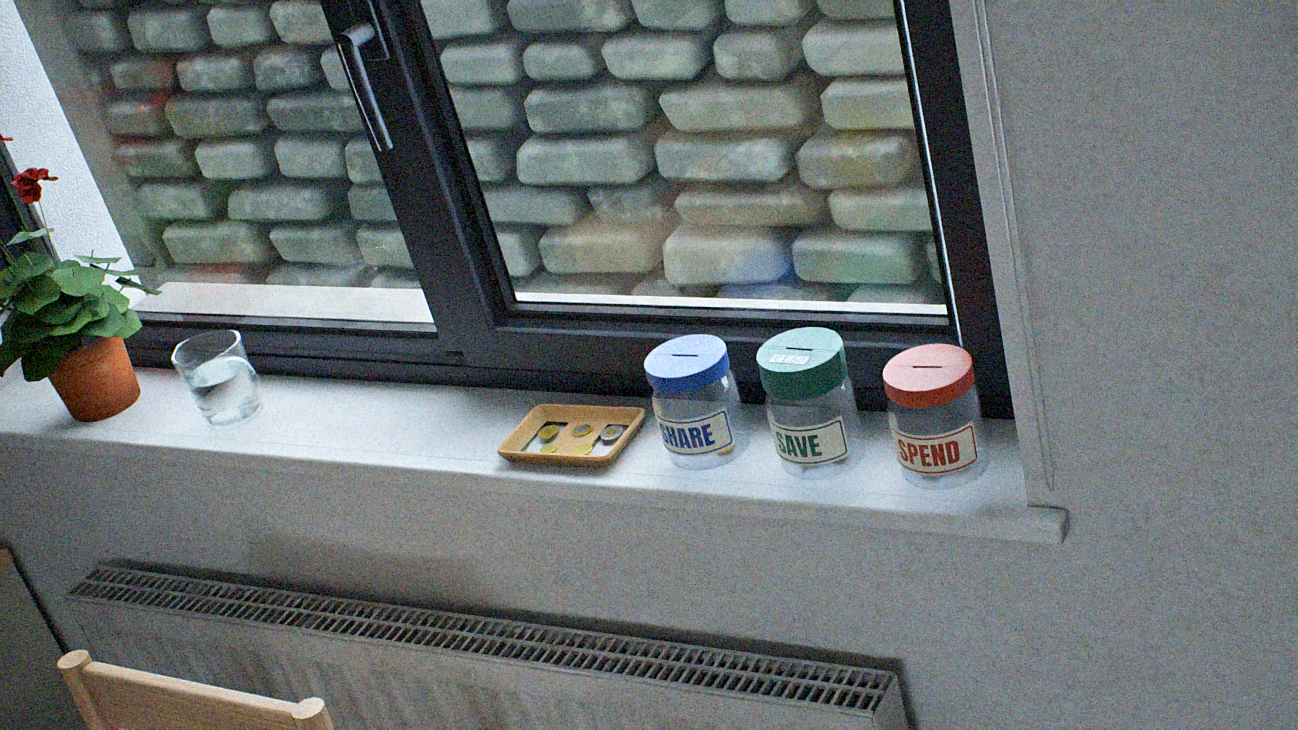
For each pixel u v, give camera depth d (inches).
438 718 79.65
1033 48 52.66
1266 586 60.57
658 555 72.77
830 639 71.33
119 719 69.24
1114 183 54.12
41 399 88.40
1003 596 65.98
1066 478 61.51
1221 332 55.56
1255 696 63.63
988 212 56.61
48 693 96.28
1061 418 60.11
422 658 77.06
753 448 70.13
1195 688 64.62
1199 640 63.22
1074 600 64.62
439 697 78.31
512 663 74.78
